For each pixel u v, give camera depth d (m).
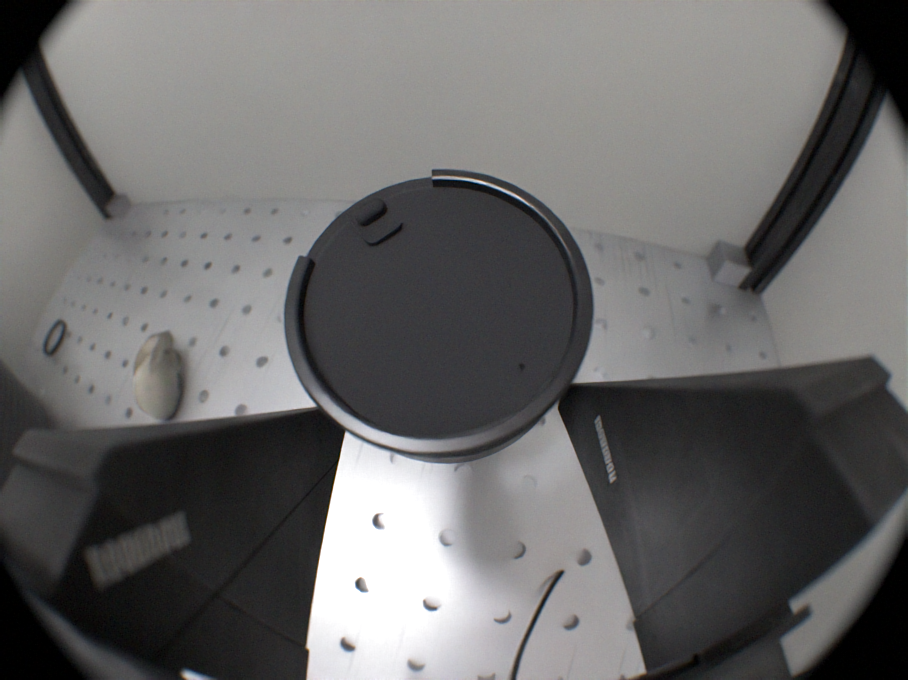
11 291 0.296
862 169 0.146
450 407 0.078
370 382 0.081
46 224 0.351
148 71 0.268
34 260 0.340
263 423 0.064
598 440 0.084
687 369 0.292
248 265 0.382
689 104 0.229
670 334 0.313
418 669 0.181
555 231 0.087
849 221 0.177
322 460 0.093
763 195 0.267
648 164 0.295
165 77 0.279
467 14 0.219
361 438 0.074
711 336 0.309
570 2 0.191
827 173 0.181
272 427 0.068
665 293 0.339
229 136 0.360
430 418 0.077
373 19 0.232
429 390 0.079
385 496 0.251
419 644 0.190
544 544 0.227
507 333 0.082
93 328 0.349
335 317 0.087
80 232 0.438
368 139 0.347
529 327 0.083
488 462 0.262
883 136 0.105
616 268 0.357
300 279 0.087
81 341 0.338
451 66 0.264
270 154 0.381
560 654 0.180
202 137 0.363
